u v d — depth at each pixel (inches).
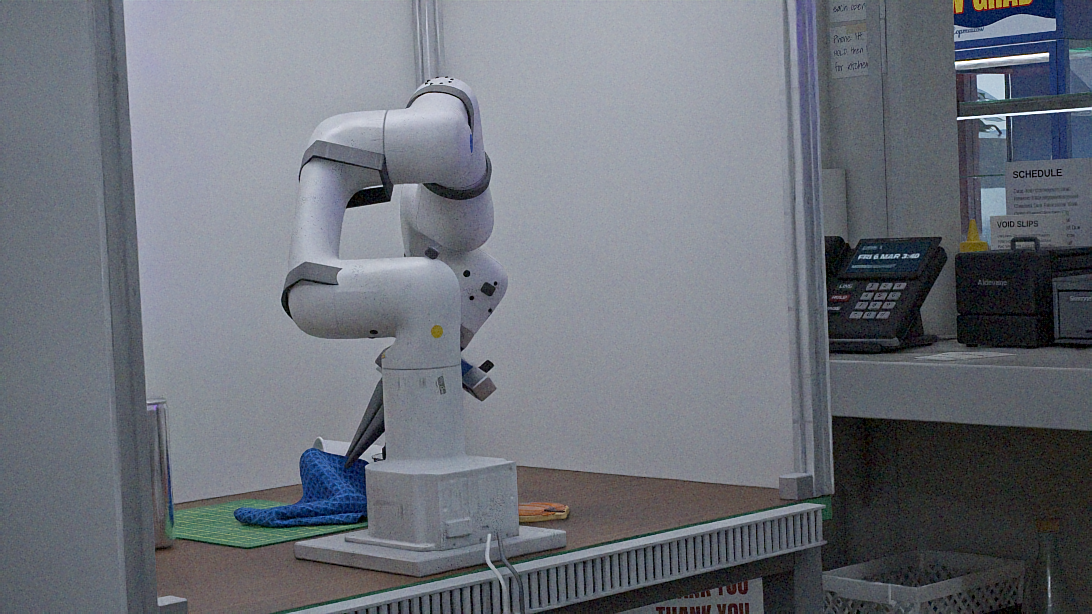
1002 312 121.99
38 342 69.72
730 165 95.55
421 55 109.27
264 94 102.79
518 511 89.19
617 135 100.68
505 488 80.45
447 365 80.36
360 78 107.00
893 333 121.35
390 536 79.78
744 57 94.48
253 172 102.35
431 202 89.90
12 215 70.38
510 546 79.62
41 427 69.97
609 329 102.01
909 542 133.60
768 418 94.95
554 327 104.85
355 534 82.06
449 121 84.71
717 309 96.75
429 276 80.14
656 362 99.85
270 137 103.05
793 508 89.70
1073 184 133.87
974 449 129.29
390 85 108.39
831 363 119.53
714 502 91.70
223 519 92.96
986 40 279.05
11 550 72.03
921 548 131.84
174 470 99.24
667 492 95.44
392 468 80.34
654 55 98.53
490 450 109.06
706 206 96.80
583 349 103.44
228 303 101.35
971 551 130.02
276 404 103.39
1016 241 124.79
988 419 111.68
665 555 83.28
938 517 131.73
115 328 66.84
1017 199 137.11
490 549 78.89
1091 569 123.63
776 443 94.71
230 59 101.36
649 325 100.01
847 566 126.82
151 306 98.29
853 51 134.11
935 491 131.76
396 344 80.34
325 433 105.54
